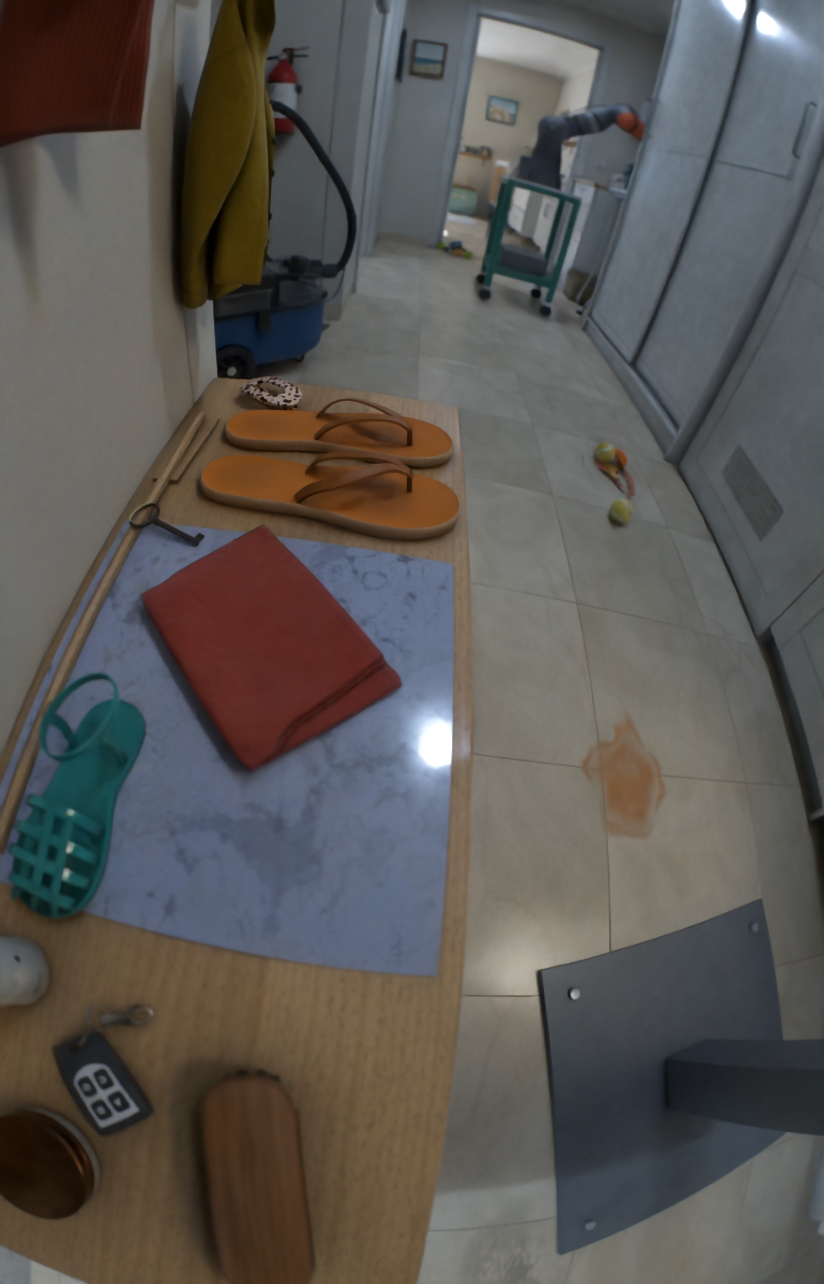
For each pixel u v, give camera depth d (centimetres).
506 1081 55.6
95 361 33.8
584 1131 49.3
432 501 47.1
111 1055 21.2
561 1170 45.7
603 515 125.5
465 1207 43.8
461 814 32.3
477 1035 59.6
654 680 96.4
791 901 70.0
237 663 35.6
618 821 79.1
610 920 69.5
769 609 101.7
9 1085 19.4
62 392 30.8
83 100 12.2
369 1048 24.0
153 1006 24.1
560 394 166.6
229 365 133.7
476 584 105.7
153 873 28.4
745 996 59.5
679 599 111.1
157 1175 18.0
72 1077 19.8
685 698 94.7
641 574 114.1
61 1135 16.9
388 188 272.2
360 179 148.9
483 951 66.7
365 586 42.1
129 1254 14.2
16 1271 26.5
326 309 181.8
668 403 151.9
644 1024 58.6
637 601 108.6
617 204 212.2
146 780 31.6
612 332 190.3
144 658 36.5
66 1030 22.3
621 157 207.8
